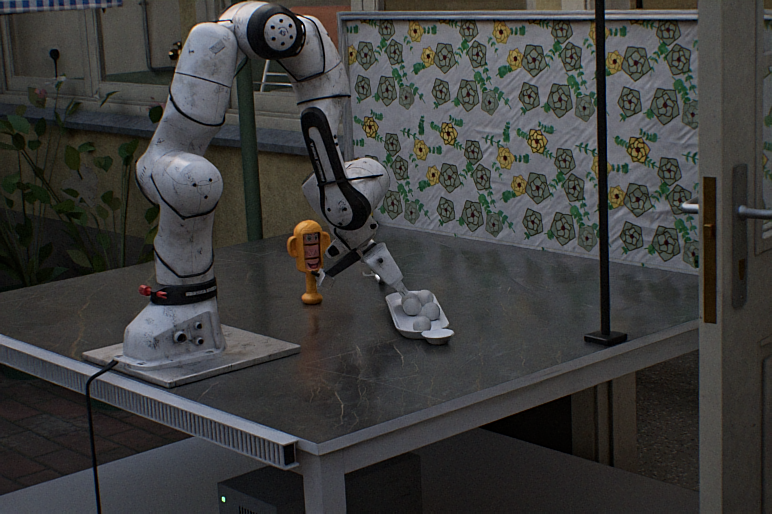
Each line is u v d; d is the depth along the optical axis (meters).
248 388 2.582
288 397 2.518
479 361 2.679
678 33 3.198
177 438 4.605
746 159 2.296
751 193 2.322
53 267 5.376
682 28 3.188
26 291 3.455
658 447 4.307
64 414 4.912
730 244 2.280
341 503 2.331
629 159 3.365
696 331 2.923
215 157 4.857
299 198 4.540
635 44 3.293
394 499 3.132
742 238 2.298
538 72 3.530
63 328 3.081
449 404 2.455
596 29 2.649
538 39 3.511
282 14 2.689
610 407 3.751
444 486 3.425
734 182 2.263
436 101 3.820
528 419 3.930
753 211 2.267
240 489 3.018
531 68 3.545
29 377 5.344
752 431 2.413
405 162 3.955
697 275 3.274
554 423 3.856
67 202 4.687
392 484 3.122
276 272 3.526
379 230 3.995
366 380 2.595
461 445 3.702
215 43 2.688
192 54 2.688
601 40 2.650
